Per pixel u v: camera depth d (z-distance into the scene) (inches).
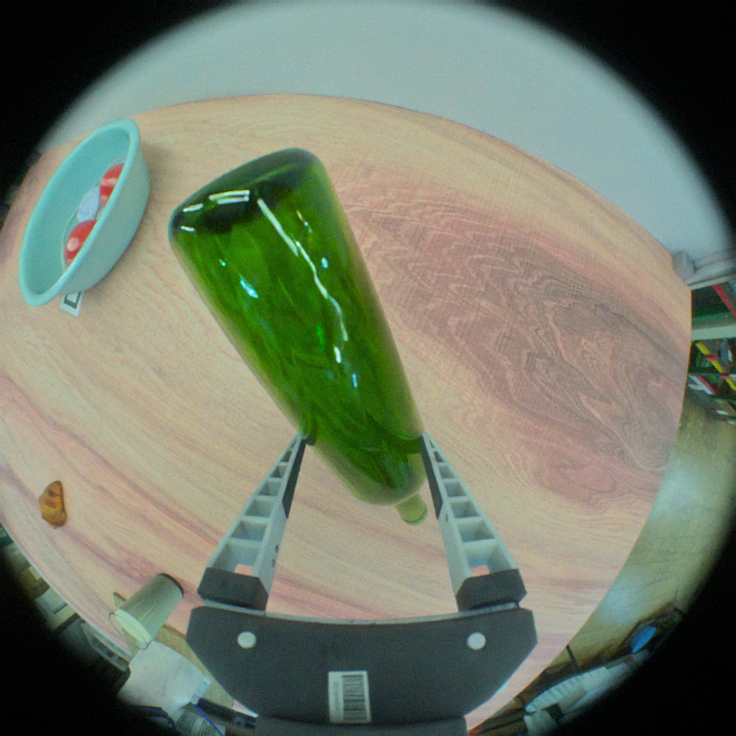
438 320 12.23
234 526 4.29
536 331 12.13
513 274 12.08
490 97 9.05
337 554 12.62
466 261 12.13
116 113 11.22
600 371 12.07
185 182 12.31
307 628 2.54
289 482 5.54
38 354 12.90
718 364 20.22
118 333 12.62
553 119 8.52
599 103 5.84
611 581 12.34
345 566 12.63
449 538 4.41
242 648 2.18
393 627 2.58
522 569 12.44
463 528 4.51
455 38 6.04
